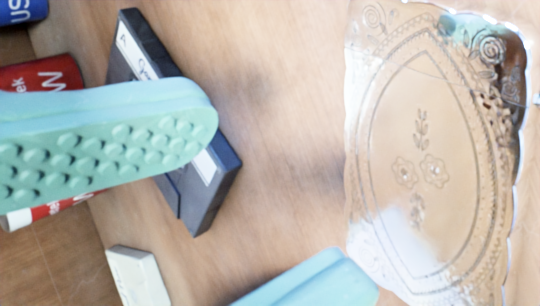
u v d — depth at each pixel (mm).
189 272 274
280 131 191
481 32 118
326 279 75
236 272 239
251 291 234
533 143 123
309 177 186
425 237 144
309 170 185
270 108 192
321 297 72
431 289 147
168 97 94
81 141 80
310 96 176
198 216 230
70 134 77
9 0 301
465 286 139
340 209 179
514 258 130
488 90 120
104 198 335
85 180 84
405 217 147
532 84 114
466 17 120
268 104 192
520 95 115
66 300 334
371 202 155
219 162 207
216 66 210
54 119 76
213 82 214
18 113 73
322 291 73
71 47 311
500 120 120
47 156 76
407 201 145
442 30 125
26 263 323
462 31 121
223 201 231
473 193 130
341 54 161
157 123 91
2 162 71
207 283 262
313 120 178
